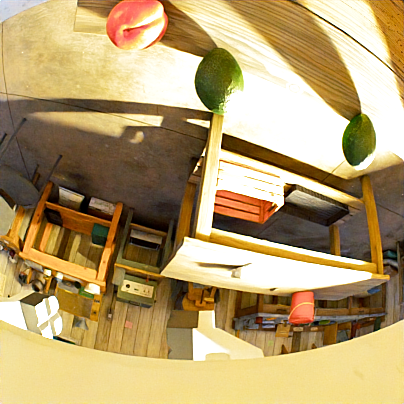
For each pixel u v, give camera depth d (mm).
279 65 375
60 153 2123
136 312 2750
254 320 2611
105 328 2549
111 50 1274
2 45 1125
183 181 2250
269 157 1867
